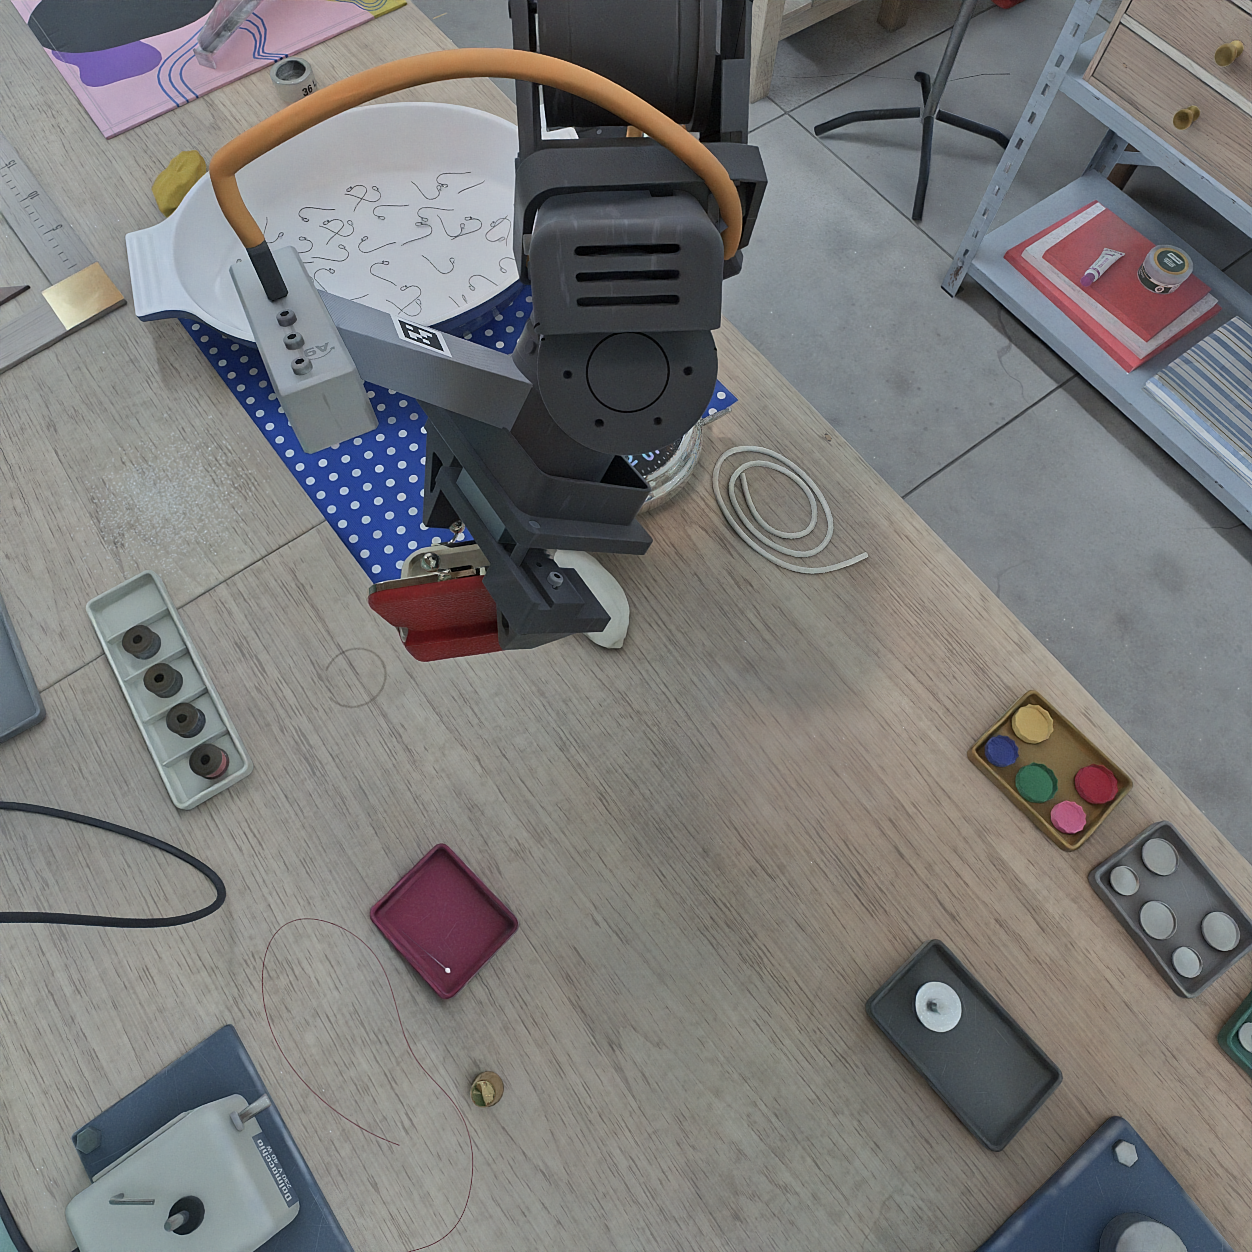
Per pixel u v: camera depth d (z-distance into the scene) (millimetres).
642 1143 466
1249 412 1551
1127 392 1577
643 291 247
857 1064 481
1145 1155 452
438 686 562
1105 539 1574
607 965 500
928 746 550
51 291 676
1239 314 1650
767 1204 456
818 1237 450
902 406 1679
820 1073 480
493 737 550
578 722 554
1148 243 1644
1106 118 1307
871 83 2026
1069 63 1302
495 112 762
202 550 598
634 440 282
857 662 571
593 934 506
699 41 263
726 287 1786
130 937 503
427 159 722
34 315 668
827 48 2071
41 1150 461
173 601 583
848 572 595
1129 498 1607
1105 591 1535
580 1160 463
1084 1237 438
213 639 573
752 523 609
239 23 782
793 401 648
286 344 264
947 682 566
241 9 787
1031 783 537
